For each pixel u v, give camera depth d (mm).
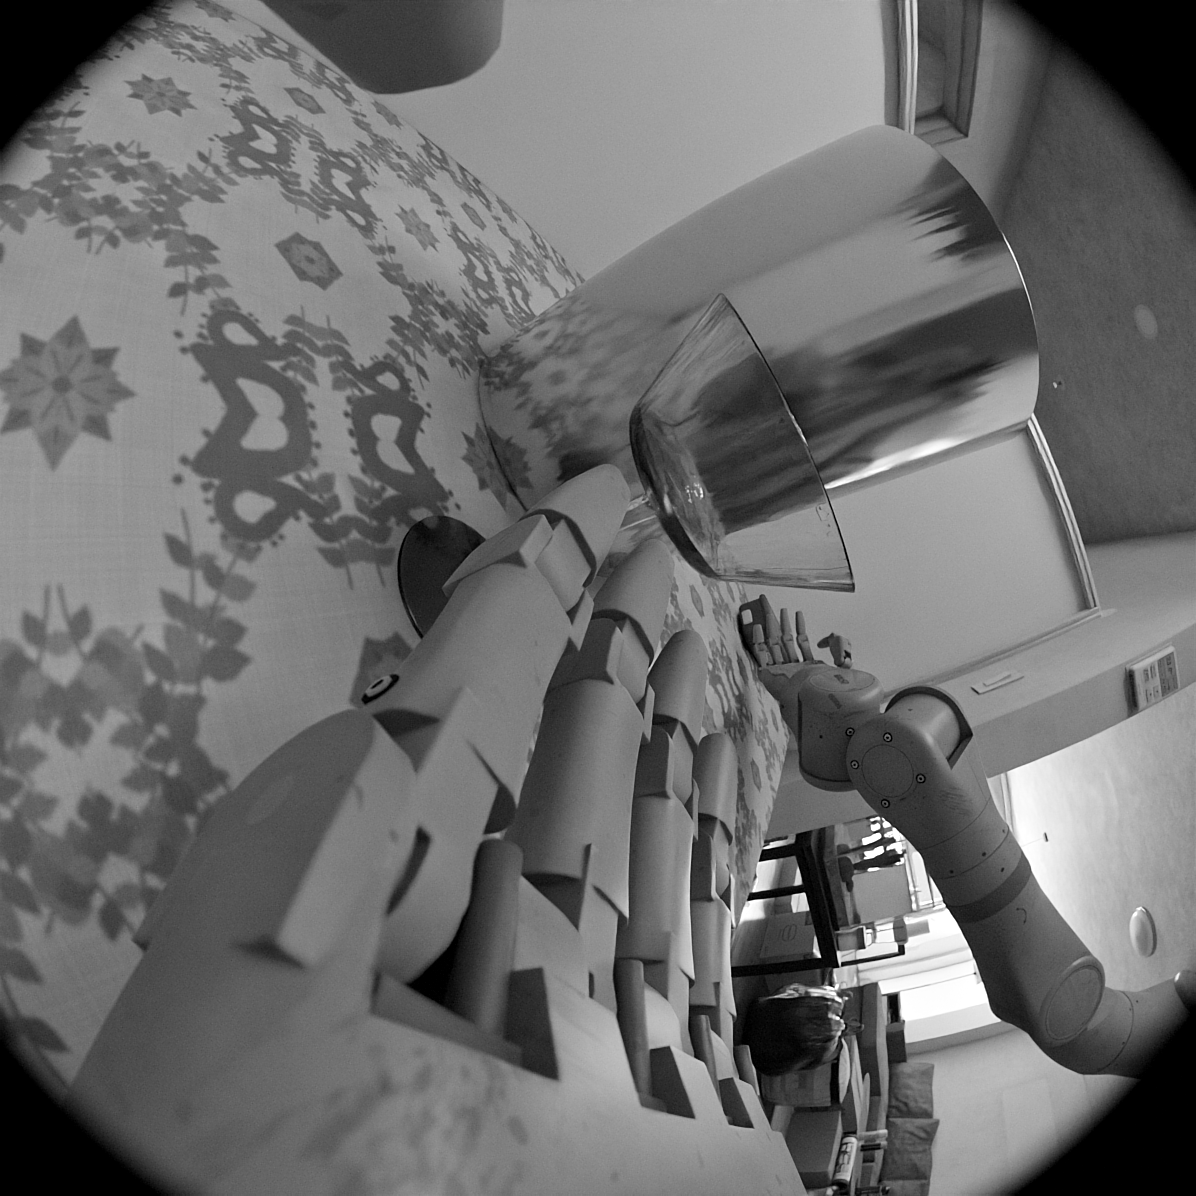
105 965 56
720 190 580
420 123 358
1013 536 638
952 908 284
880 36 283
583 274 712
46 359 77
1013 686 797
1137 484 1181
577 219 585
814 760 396
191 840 89
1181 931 954
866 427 218
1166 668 510
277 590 139
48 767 64
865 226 167
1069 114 528
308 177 201
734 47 325
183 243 125
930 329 175
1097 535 1628
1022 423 205
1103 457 1375
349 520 174
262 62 173
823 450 233
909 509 722
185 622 109
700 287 211
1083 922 2376
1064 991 193
